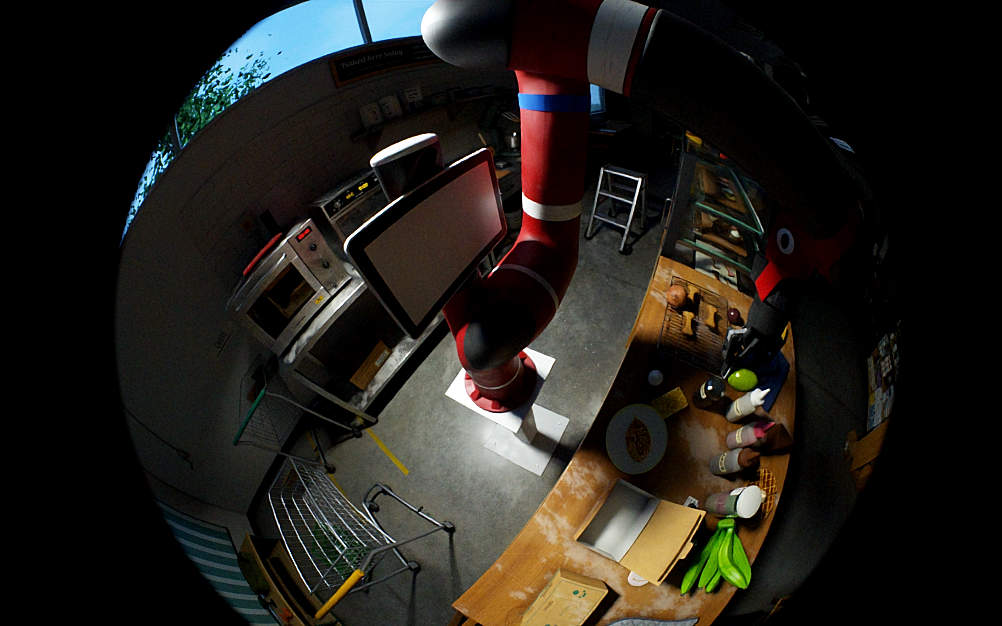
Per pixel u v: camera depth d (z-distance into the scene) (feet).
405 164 0.642
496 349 1.202
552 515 1.478
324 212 2.812
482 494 4.009
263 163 2.260
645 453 1.448
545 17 0.177
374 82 3.054
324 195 3.169
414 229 0.799
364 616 1.912
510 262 1.277
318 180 3.555
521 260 1.264
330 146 3.332
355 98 3.019
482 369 1.404
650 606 0.726
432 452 4.649
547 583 1.113
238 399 3.257
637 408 1.582
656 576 0.701
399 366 5.247
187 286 1.633
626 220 8.438
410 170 0.667
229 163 1.545
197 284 1.879
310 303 3.169
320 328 3.209
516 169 5.581
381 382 5.003
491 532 3.513
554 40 0.229
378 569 2.946
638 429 1.527
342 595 0.866
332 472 4.454
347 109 3.068
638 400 1.894
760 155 0.200
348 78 2.502
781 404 1.365
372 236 0.659
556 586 0.963
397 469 4.470
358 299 5.852
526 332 1.191
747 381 0.886
